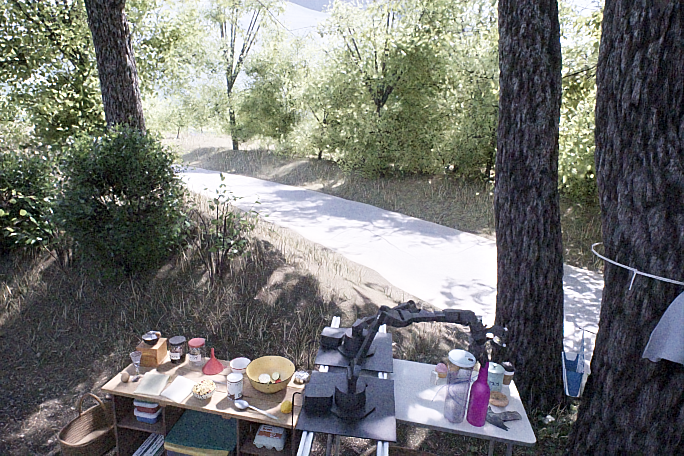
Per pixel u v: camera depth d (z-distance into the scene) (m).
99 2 5.083
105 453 2.228
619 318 1.608
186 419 2.111
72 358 2.964
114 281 3.087
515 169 2.740
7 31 7.253
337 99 12.078
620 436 1.626
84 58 6.904
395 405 1.726
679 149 1.554
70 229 3.194
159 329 3.098
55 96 6.255
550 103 2.630
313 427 1.508
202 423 2.095
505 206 2.808
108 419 2.196
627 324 1.582
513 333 2.744
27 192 3.429
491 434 1.589
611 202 1.731
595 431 1.728
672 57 1.564
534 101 2.649
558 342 2.723
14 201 2.994
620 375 1.617
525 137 2.682
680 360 1.391
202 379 2.075
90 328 3.147
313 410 1.598
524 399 2.690
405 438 2.441
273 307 3.189
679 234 1.480
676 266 1.471
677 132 1.565
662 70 1.585
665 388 1.504
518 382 2.713
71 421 2.239
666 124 1.577
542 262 2.632
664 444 1.535
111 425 2.413
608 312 1.679
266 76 16.729
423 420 1.645
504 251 2.816
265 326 3.072
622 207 1.659
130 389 1.967
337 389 1.617
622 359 1.596
